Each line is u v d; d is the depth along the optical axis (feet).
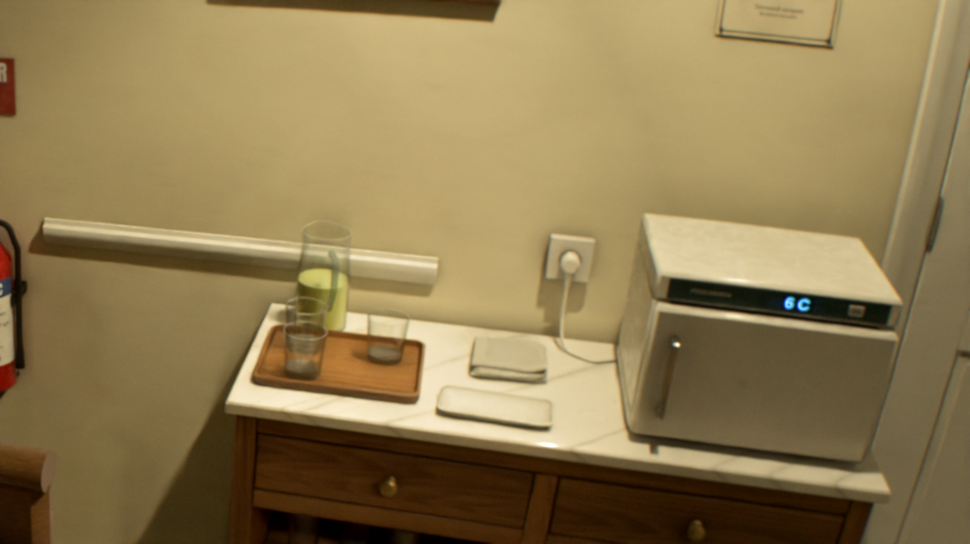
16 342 9.009
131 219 8.565
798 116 6.741
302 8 7.541
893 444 7.268
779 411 6.222
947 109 6.356
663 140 7.094
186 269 8.582
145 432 9.265
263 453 7.337
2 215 8.903
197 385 8.942
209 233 8.408
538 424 6.730
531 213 7.575
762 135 6.864
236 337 8.670
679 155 7.095
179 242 8.454
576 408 6.974
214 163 8.181
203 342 8.777
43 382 9.391
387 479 7.106
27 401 9.515
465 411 6.954
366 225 7.995
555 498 6.805
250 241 8.304
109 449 9.442
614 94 7.089
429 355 7.652
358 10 7.426
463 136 7.526
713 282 6.171
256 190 8.159
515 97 7.311
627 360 6.976
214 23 7.777
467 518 7.045
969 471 7.148
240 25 7.724
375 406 7.086
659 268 6.306
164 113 8.153
